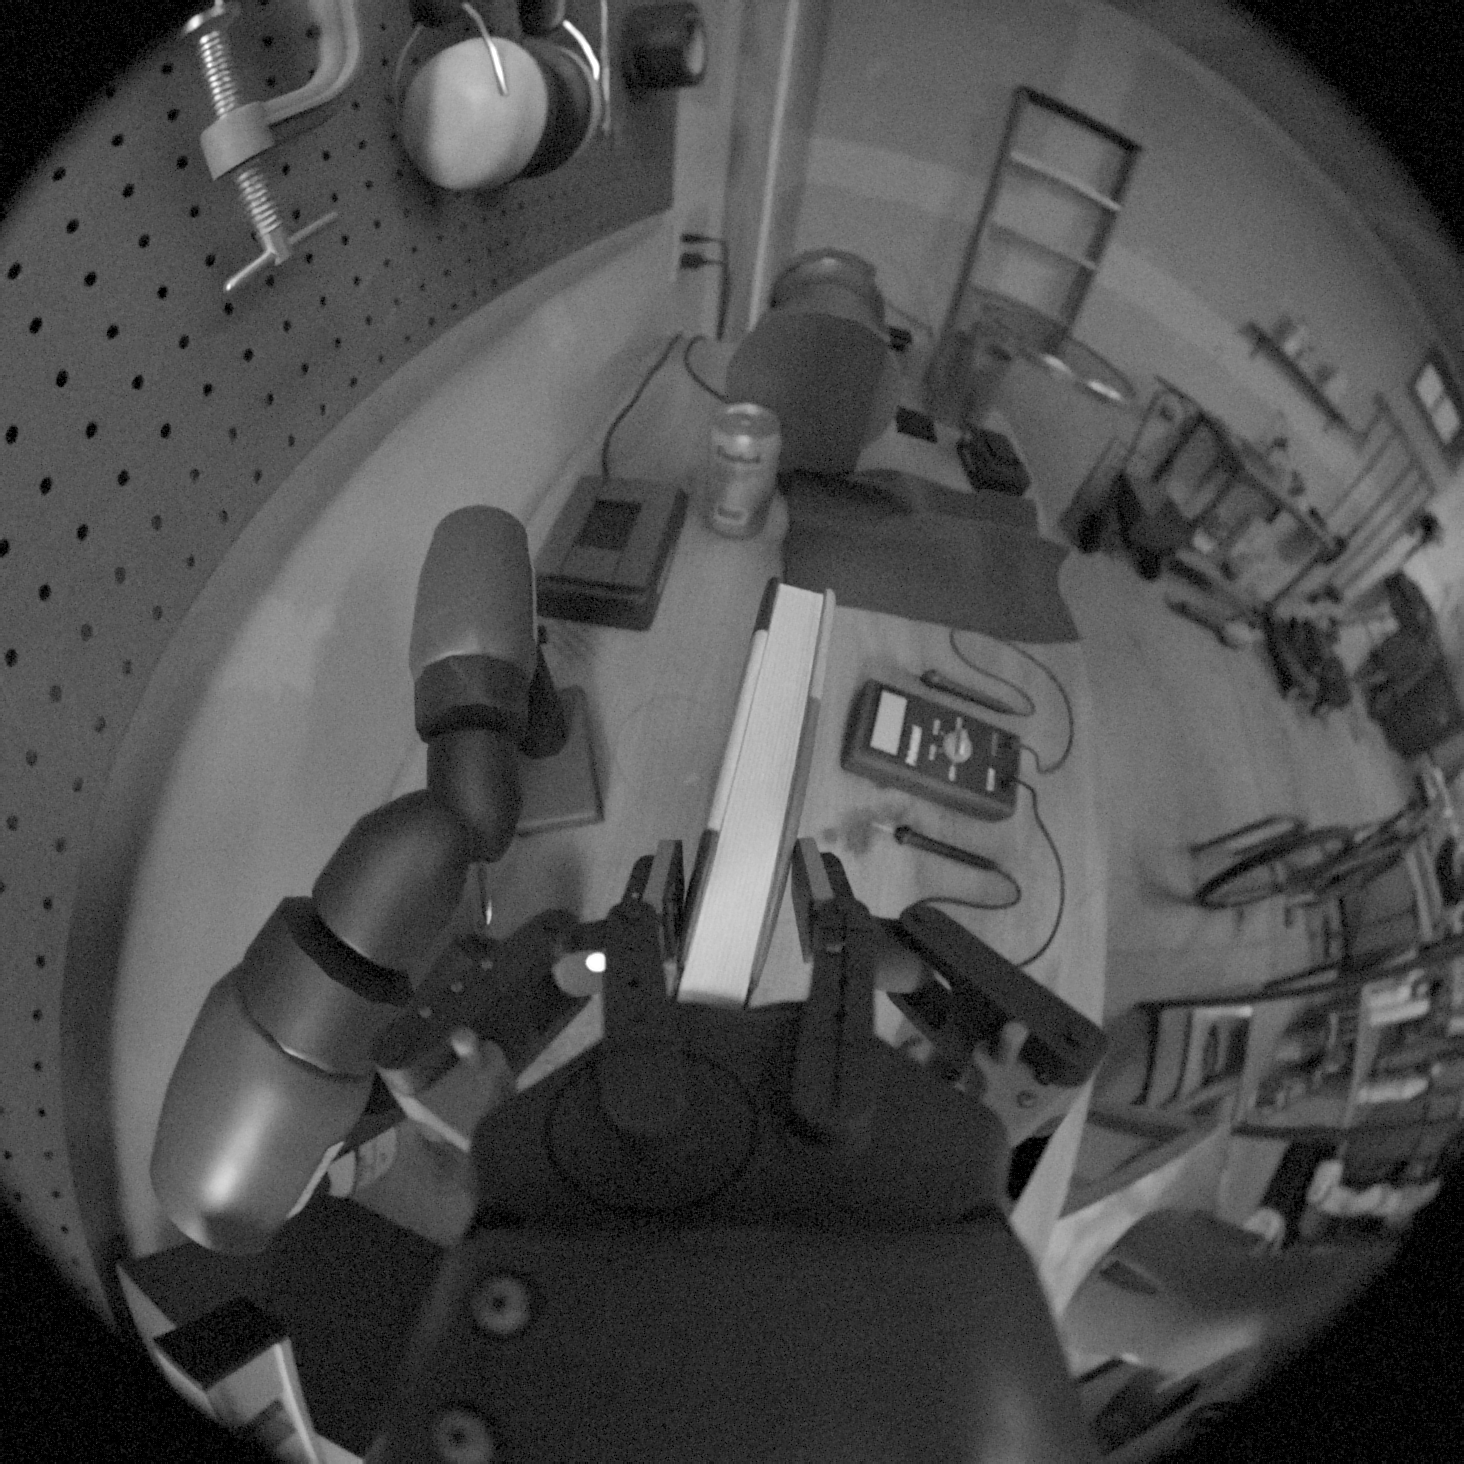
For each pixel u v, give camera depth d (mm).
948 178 1049
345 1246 126
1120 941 1129
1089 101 489
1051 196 945
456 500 349
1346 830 624
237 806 187
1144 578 1873
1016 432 1127
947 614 453
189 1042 63
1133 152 564
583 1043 275
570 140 152
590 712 385
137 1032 90
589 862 333
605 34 123
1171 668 1652
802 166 1045
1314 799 1401
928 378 1867
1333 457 1051
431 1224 187
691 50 207
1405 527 888
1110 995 1051
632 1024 71
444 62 67
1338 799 1413
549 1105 58
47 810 58
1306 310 613
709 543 475
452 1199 203
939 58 581
